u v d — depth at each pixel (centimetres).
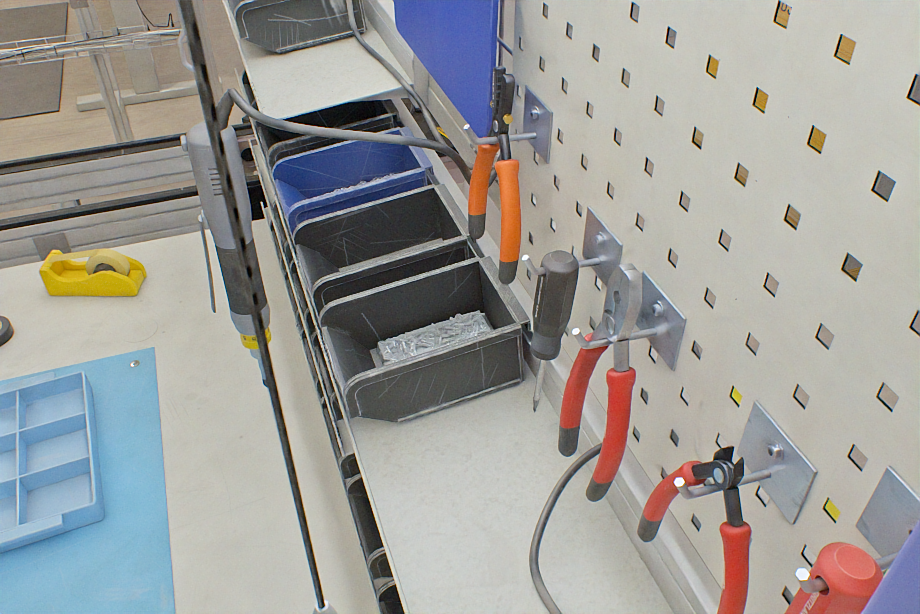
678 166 42.7
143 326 127.2
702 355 44.5
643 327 50.2
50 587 92.2
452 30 65.4
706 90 38.8
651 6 41.8
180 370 119.5
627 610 55.5
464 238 76.6
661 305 47.3
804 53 32.1
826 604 31.4
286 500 101.4
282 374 118.7
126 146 181.5
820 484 37.1
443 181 90.1
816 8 30.9
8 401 112.2
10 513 99.5
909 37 27.2
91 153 179.8
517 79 61.7
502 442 67.5
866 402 33.0
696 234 42.5
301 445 108.3
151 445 108.2
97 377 118.2
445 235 85.5
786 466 39.0
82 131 377.0
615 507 61.1
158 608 90.1
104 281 130.8
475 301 76.9
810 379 36.1
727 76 37.1
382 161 95.5
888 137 29.0
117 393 115.7
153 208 165.2
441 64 70.2
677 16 39.8
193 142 58.2
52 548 96.1
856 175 30.9
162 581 92.7
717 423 44.6
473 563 59.5
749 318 39.6
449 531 61.7
